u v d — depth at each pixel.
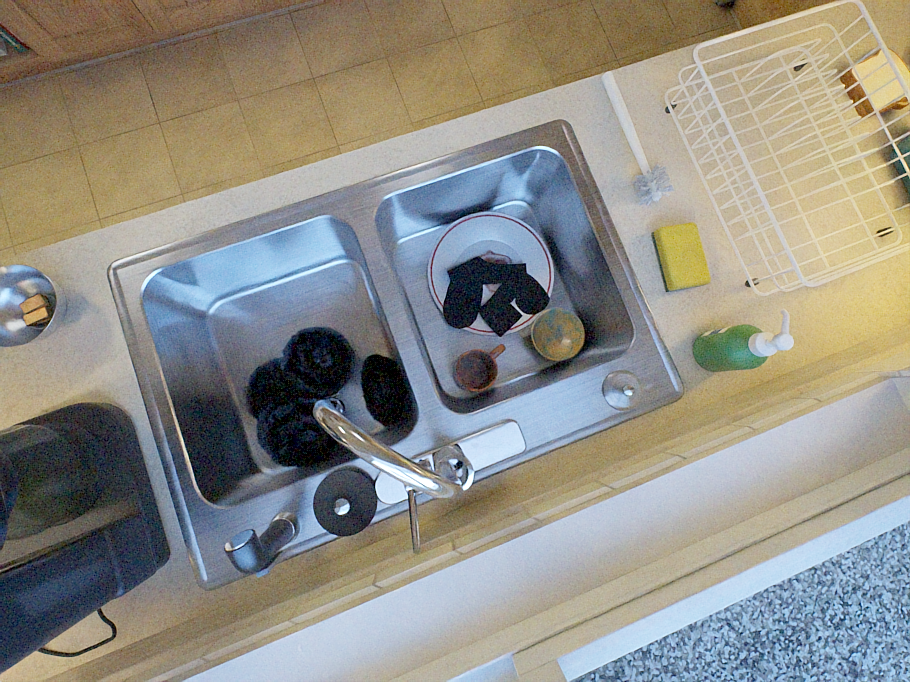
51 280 0.666
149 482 0.671
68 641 0.645
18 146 1.661
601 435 0.735
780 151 0.791
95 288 0.717
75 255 0.722
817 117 0.846
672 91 0.834
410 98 1.789
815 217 0.816
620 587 0.533
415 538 0.579
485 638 0.533
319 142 1.739
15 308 0.696
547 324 0.941
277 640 0.522
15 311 0.696
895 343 0.699
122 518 0.612
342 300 0.930
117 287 0.716
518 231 0.960
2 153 1.654
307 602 0.579
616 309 0.802
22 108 1.683
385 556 0.607
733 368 0.695
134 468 0.650
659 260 0.779
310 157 1.728
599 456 0.694
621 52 1.880
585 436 0.730
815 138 0.839
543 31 1.871
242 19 1.779
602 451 0.716
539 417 0.731
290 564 0.678
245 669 0.515
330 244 0.863
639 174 0.806
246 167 1.706
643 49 1.889
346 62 1.794
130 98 1.715
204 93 1.737
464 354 0.841
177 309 0.810
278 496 0.688
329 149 1.737
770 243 0.803
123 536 0.584
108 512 0.634
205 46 1.765
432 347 0.929
